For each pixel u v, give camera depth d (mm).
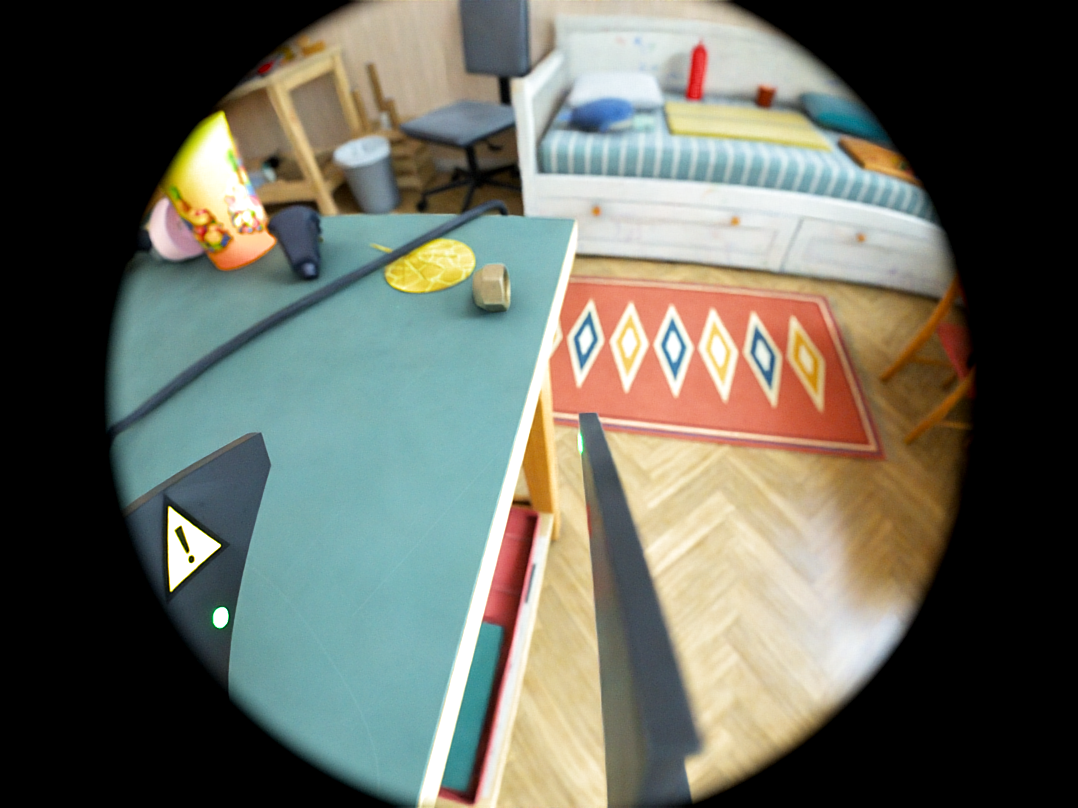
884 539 821
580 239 1503
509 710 546
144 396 234
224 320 276
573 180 1311
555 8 1462
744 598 787
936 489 872
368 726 124
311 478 189
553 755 643
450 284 275
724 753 613
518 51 1433
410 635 144
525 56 1443
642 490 956
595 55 1566
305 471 192
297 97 1945
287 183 1872
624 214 1375
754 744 613
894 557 791
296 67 1447
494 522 173
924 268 1224
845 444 977
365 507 178
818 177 1128
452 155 2134
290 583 157
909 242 1165
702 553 853
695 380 1143
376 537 169
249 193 302
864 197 1128
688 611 783
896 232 1156
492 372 223
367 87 1874
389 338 247
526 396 211
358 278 286
